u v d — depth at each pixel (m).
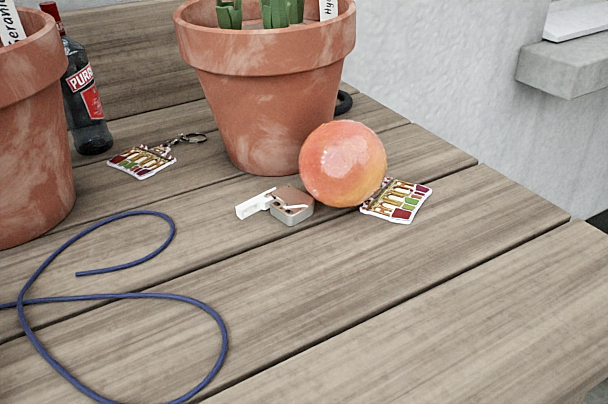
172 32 0.579
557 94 0.909
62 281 0.367
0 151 0.347
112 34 0.547
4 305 0.342
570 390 0.282
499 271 0.362
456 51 0.868
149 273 0.371
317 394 0.283
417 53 0.824
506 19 0.890
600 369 0.293
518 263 0.368
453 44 0.855
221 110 0.438
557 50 0.920
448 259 0.375
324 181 0.389
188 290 0.356
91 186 0.476
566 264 0.366
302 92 0.416
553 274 0.357
